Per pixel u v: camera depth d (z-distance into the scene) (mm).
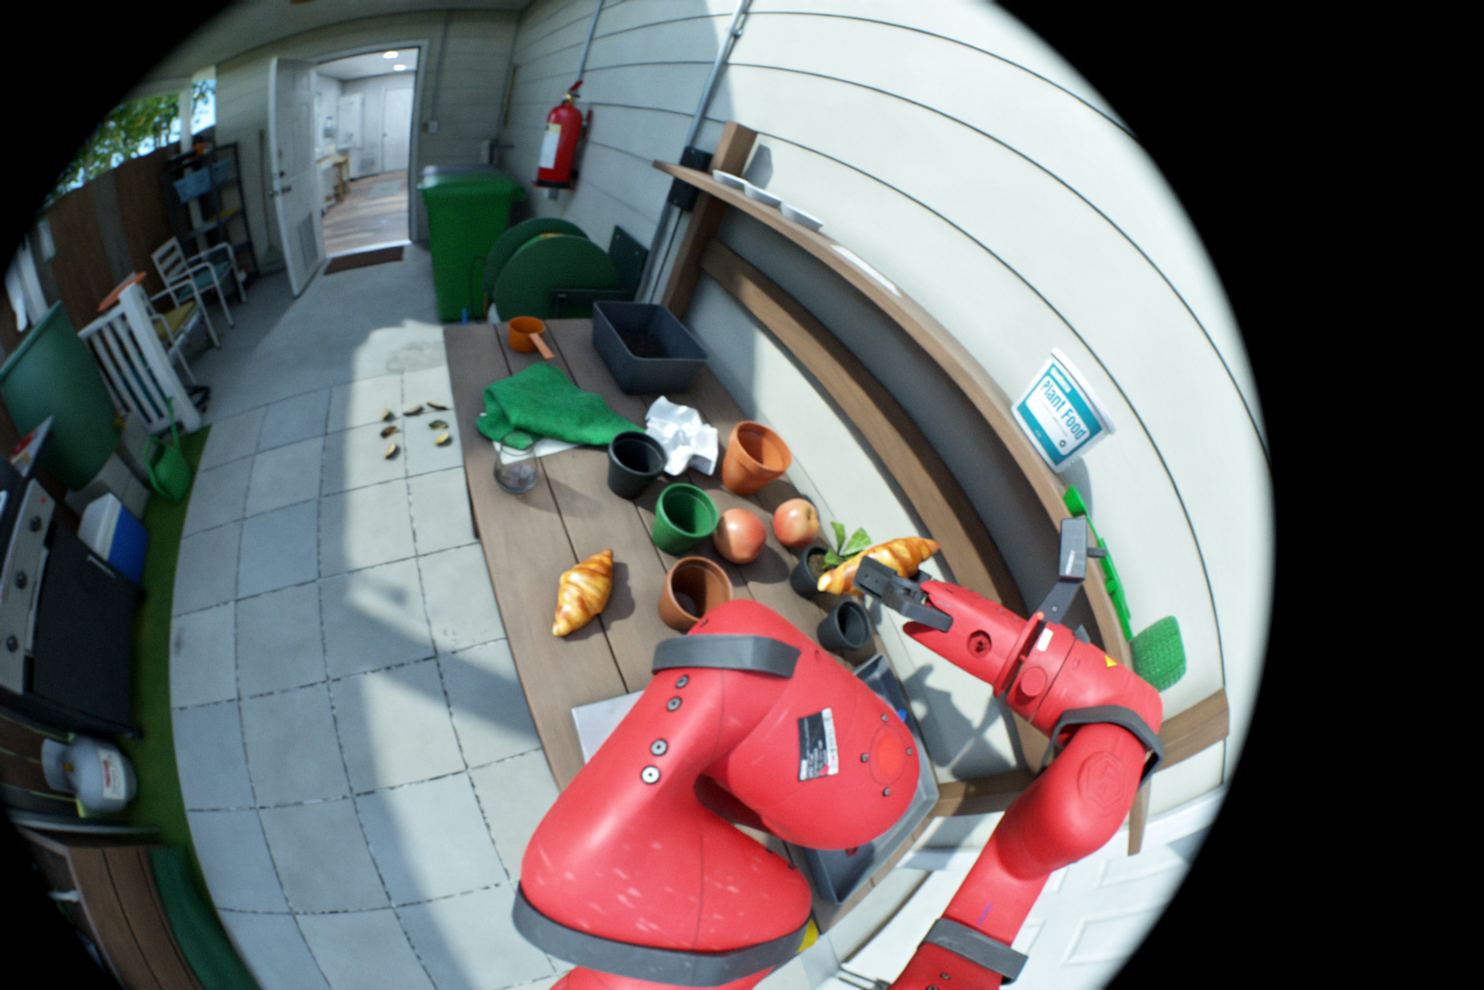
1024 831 99
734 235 670
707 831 142
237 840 653
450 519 1466
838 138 352
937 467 423
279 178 1197
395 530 1385
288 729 929
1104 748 72
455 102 1691
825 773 143
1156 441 119
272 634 1059
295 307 1989
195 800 647
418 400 1741
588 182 1141
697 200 624
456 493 1530
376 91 3069
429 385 1808
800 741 147
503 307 995
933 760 495
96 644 505
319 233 2145
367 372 1773
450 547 1408
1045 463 222
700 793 245
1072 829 61
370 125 3722
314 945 555
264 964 407
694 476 666
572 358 765
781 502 689
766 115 435
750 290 647
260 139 1057
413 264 2516
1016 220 192
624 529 577
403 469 1527
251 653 999
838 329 544
